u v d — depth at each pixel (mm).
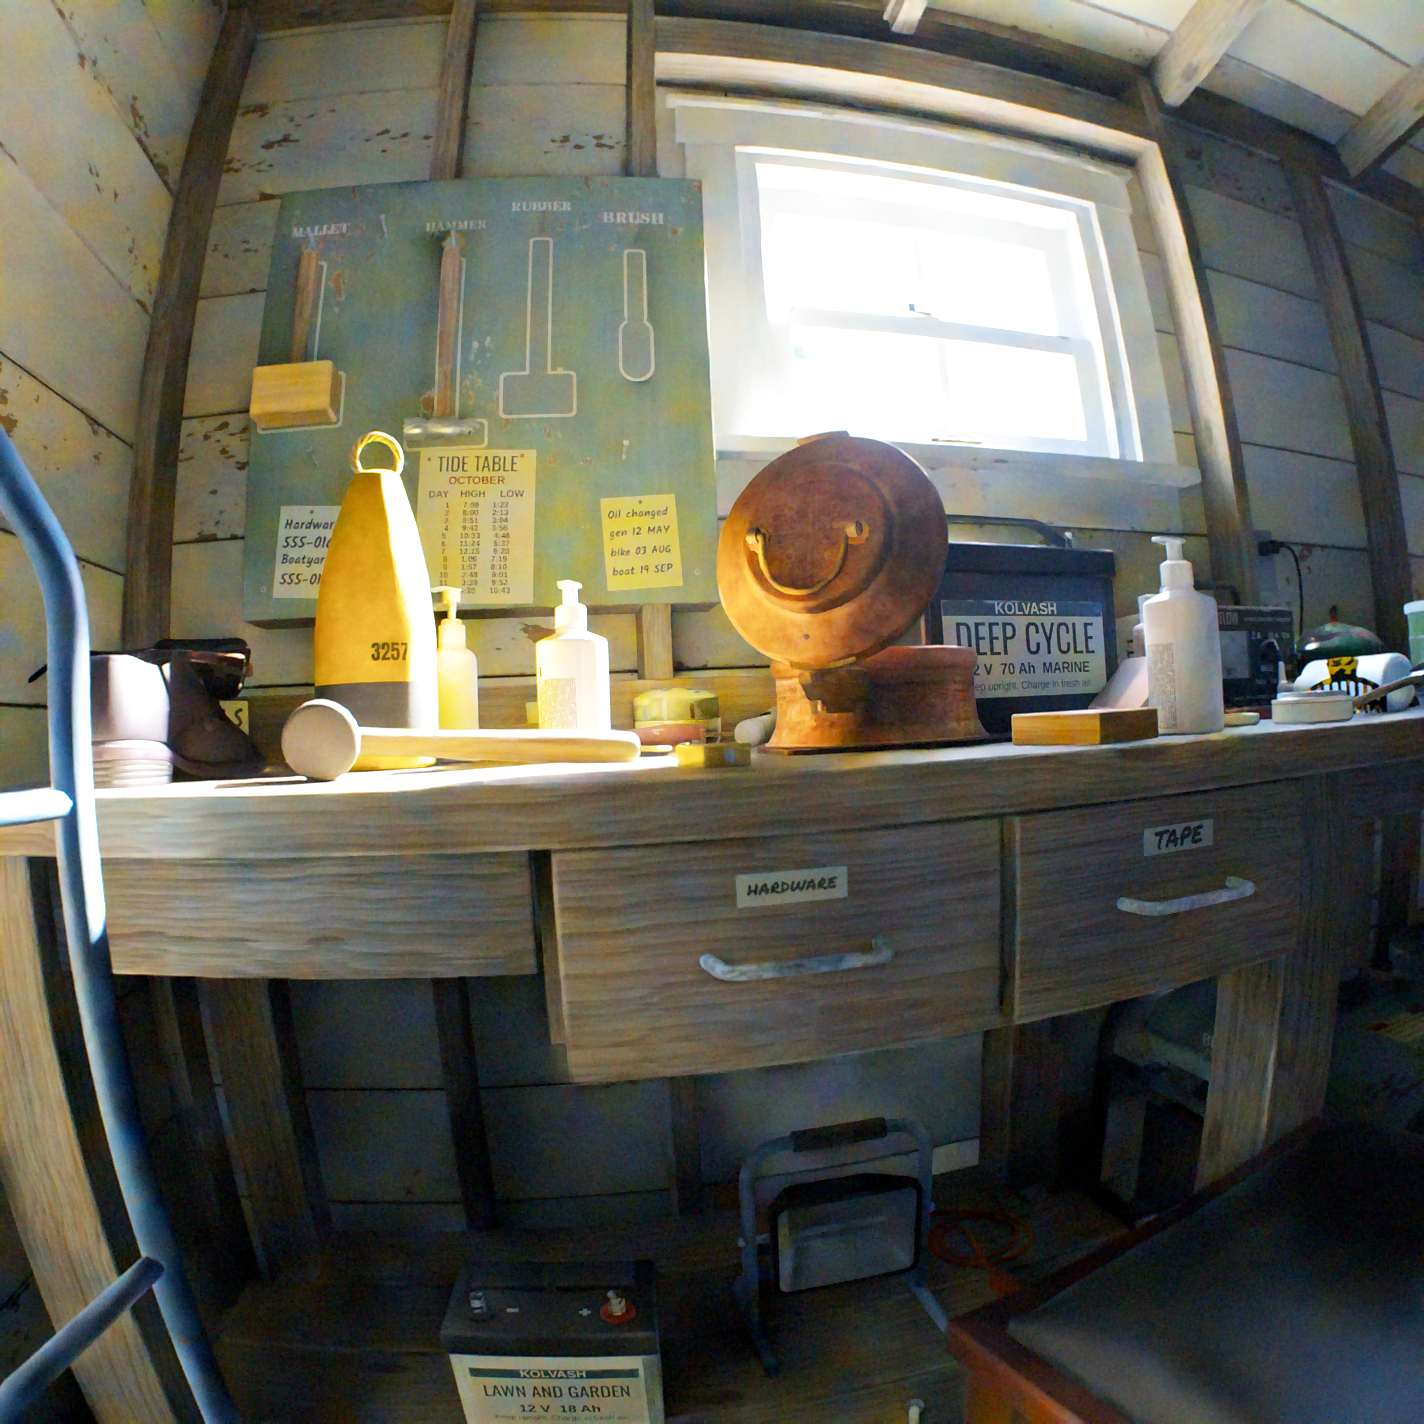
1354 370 1472
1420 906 1531
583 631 814
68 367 810
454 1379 716
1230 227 1484
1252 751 595
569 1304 680
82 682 390
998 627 896
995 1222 1006
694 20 1278
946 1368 726
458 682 855
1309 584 1471
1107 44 1324
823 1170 1251
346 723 562
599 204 1131
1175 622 650
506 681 1191
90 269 822
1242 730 656
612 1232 1052
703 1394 710
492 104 1206
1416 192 1543
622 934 521
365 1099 1129
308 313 1016
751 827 521
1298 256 1524
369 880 530
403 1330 794
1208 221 1471
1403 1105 684
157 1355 462
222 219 1120
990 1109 1166
